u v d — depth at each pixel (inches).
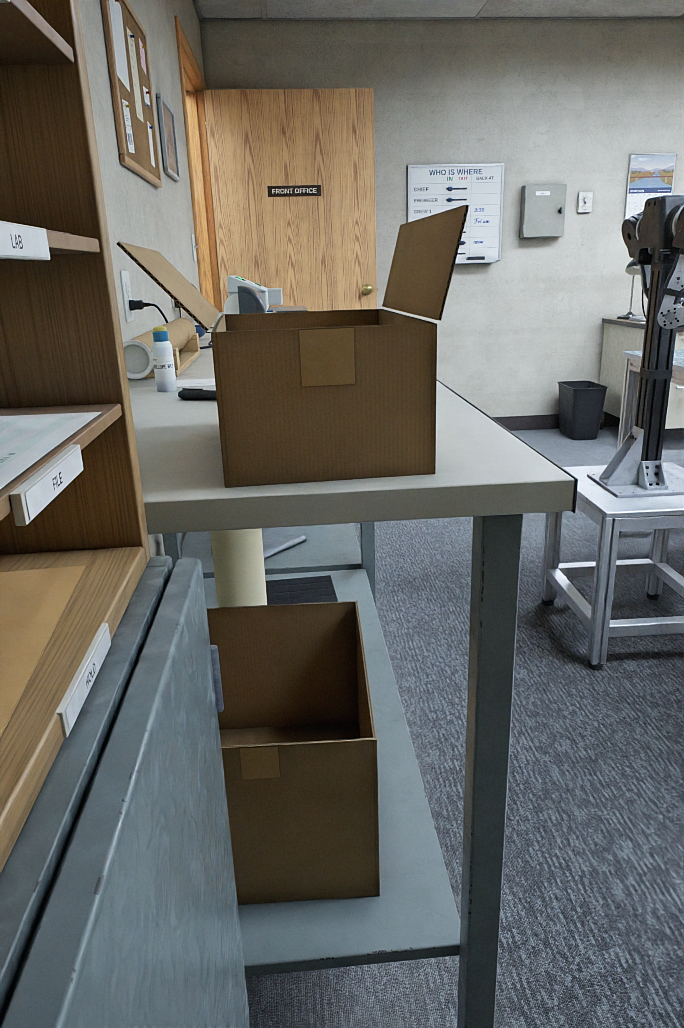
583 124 169.38
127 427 17.61
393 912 37.60
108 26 66.55
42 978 7.94
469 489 25.27
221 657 50.86
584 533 117.93
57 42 13.86
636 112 169.52
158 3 100.20
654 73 167.11
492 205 173.08
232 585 64.56
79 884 9.15
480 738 29.79
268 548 85.92
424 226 28.98
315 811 36.50
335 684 52.09
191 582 18.13
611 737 67.11
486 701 29.21
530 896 50.48
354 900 38.38
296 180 160.05
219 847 20.07
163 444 32.50
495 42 162.17
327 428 25.45
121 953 9.72
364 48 160.30
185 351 66.71
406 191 170.81
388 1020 42.43
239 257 164.30
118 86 68.71
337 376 24.83
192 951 15.03
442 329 182.26
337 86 162.30
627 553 109.33
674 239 67.50
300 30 158.09
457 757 65.00
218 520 24.83
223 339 23.96
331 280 167.71
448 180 170.37
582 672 77.91
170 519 24.67
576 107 168.04
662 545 91.66
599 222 177.01
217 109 154.12
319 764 35.56
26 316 16.53
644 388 76.78
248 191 159.93
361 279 168.23
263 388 24.67
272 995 44.10
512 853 54.21
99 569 17.15
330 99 155.37
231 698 52.02
